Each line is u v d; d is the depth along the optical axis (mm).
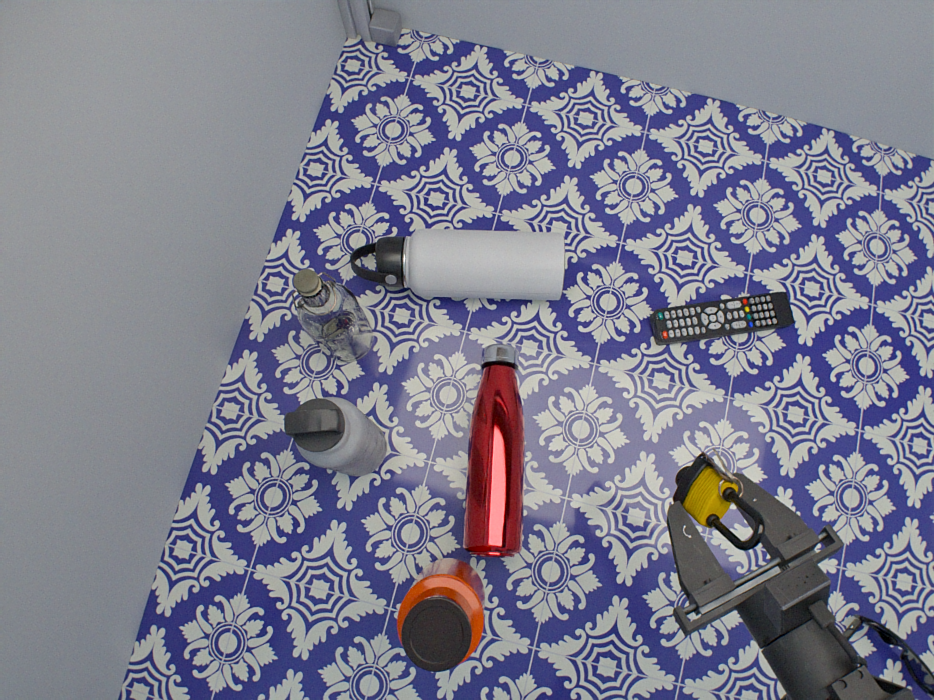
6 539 520
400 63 1005
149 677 784
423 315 904
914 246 937
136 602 778
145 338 671
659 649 799
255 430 863
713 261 928
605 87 997
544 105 989
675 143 974
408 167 961
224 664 790
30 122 443
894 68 830
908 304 914
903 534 834
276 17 772
